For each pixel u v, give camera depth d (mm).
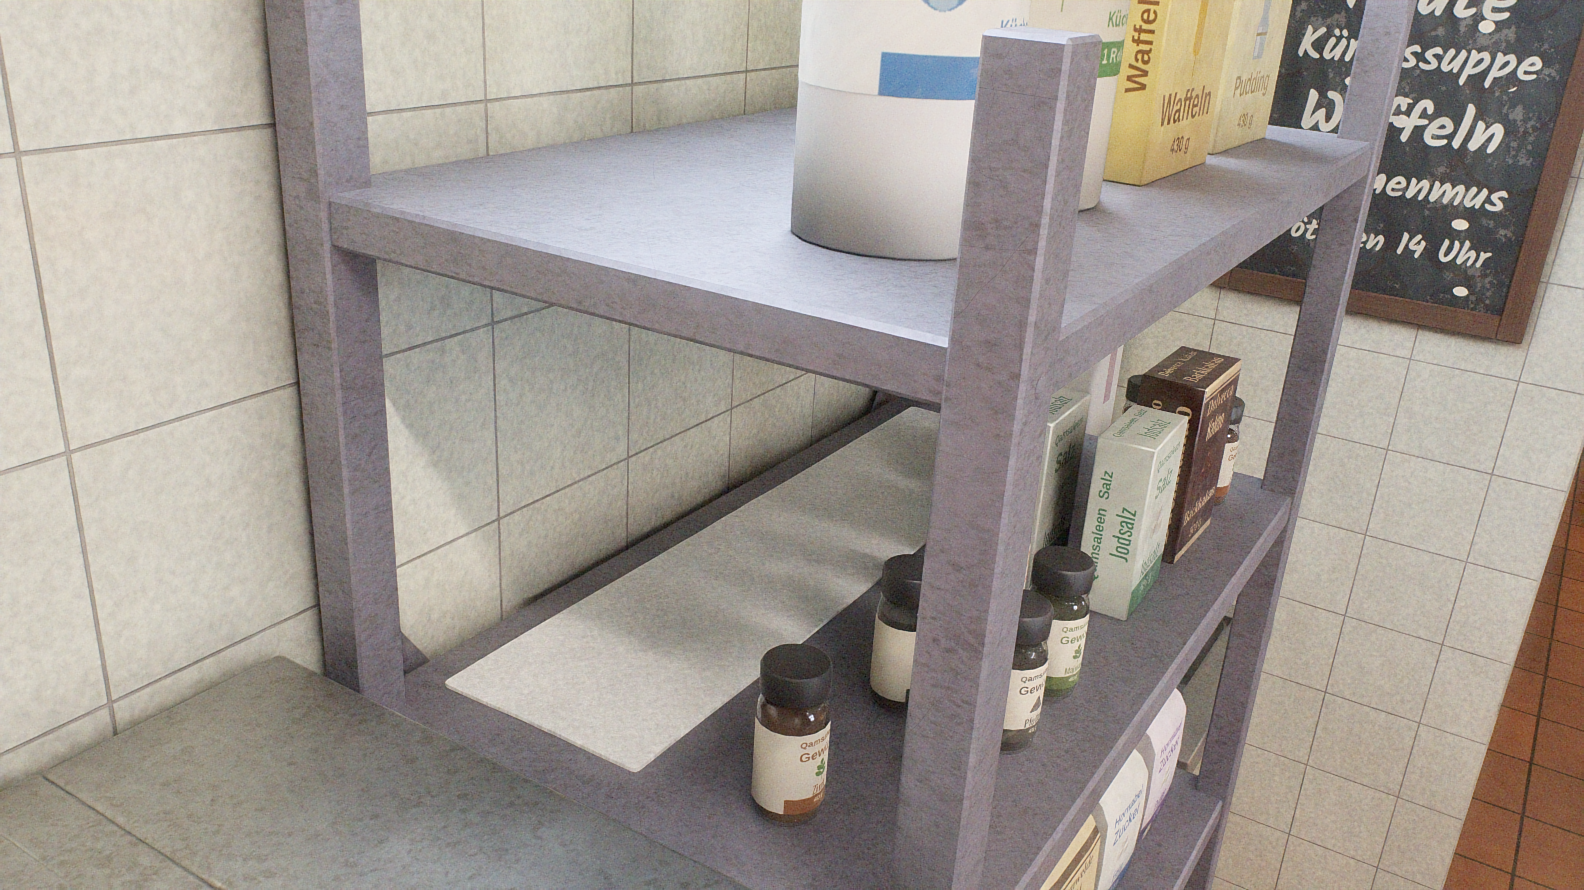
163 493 708
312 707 738
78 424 656
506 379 920
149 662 727
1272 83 1087
